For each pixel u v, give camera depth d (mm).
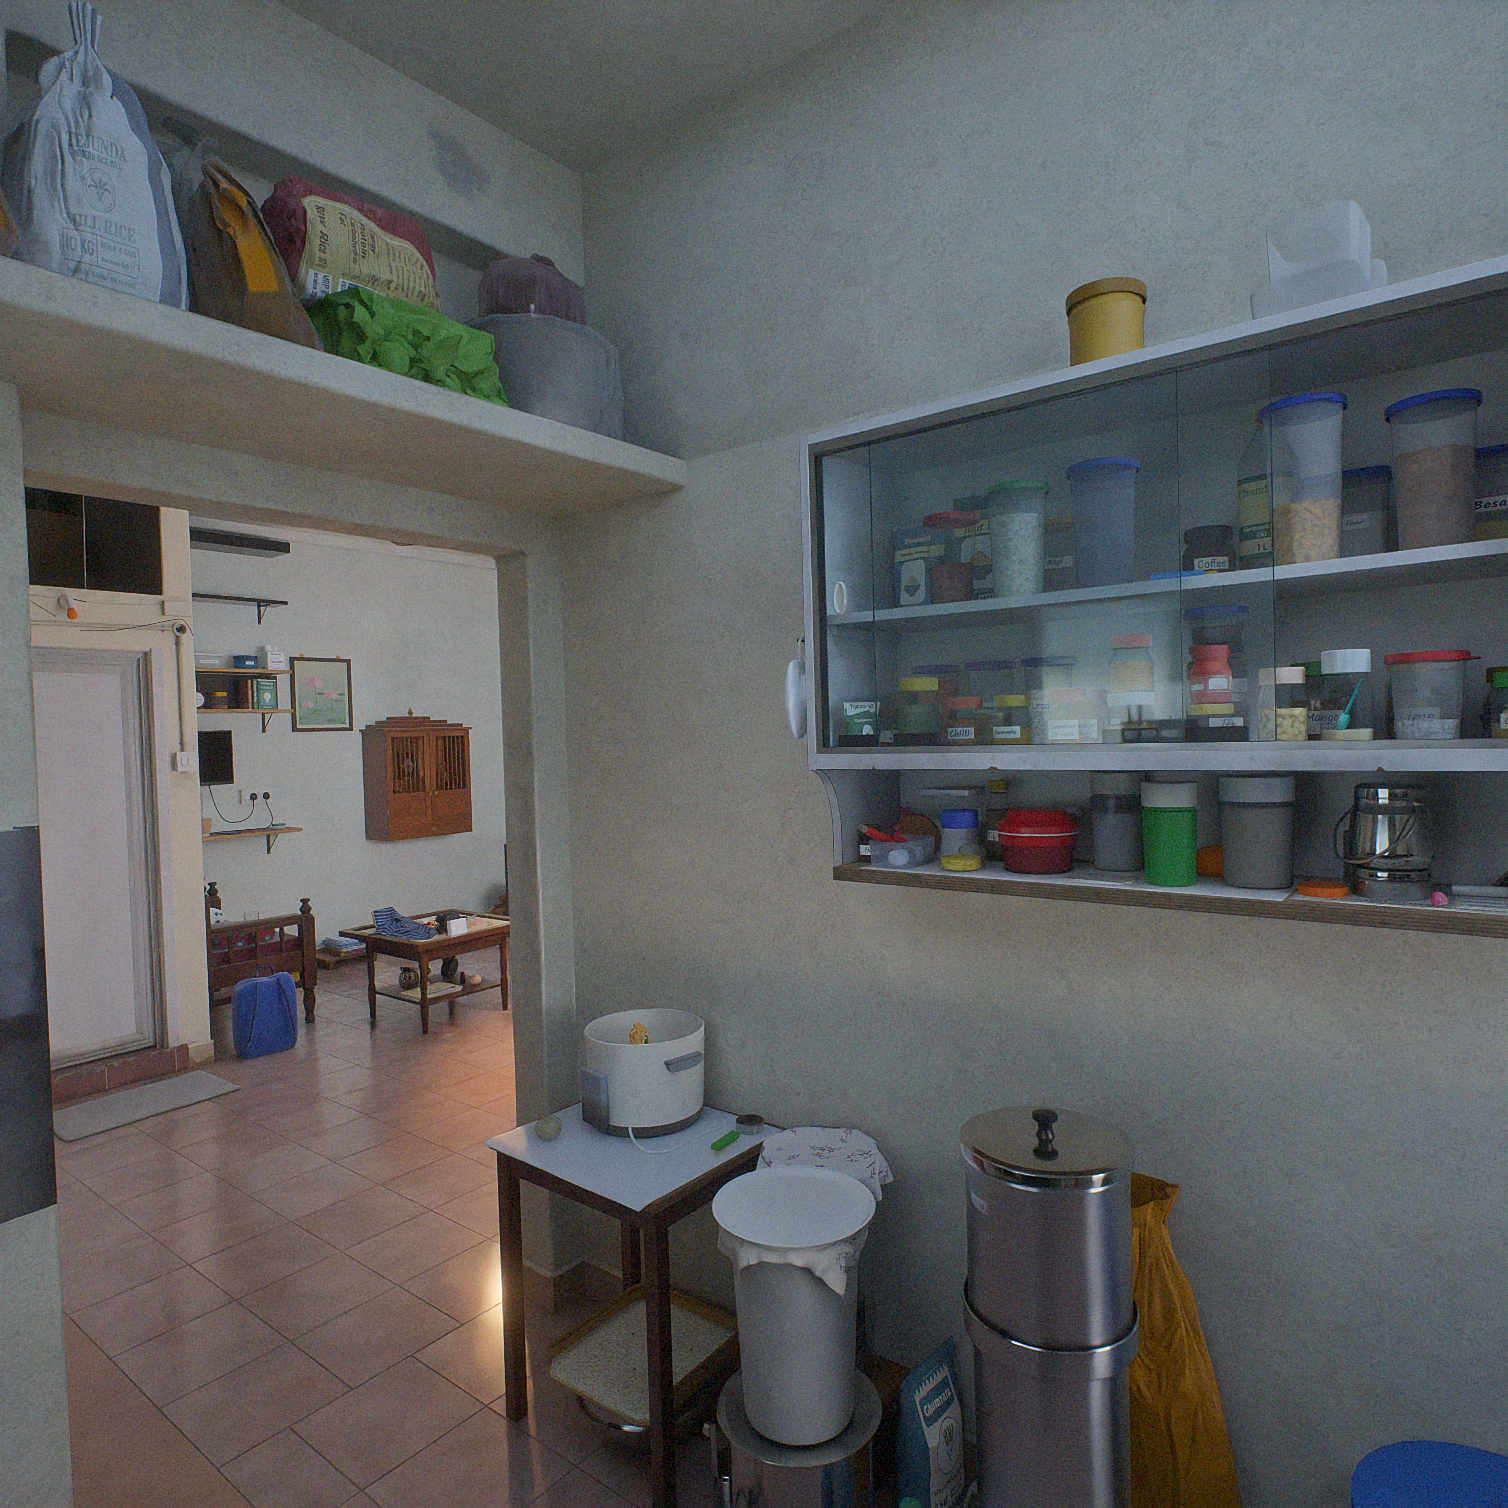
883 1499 1917
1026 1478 1387
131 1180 3425
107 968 4408
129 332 1385
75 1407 2247
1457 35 1381
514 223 2338
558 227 2447
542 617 2562
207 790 6189
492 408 1877
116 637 4393
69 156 1402
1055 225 1749
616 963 2535
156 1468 2050
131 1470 2046
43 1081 1571
